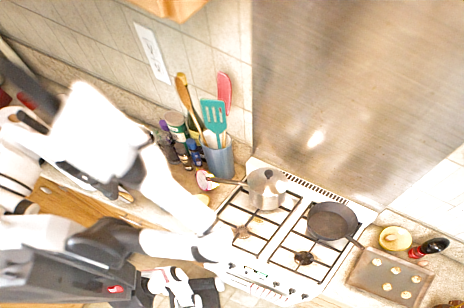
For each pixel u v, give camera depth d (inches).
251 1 14.44
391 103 16.88
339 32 14.23
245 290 59.17
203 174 26.60
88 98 7.71
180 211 12.30
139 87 24.97
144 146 9.32
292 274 29.20
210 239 13.90
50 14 20.75
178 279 41.17
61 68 26.45
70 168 19.77
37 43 24.60
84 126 8.17
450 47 13.00
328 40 14.81
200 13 16.19
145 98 26.20
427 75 14.57
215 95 22.19
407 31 13.06
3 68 6.76
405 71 14.80
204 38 17.66
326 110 19.28
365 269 29.94
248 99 21.22
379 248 31.52
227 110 22.01
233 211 30.10
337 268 30.97
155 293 29.55
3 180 17.03
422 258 32.14
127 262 22.10
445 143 18.11
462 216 24.59
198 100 23.56
